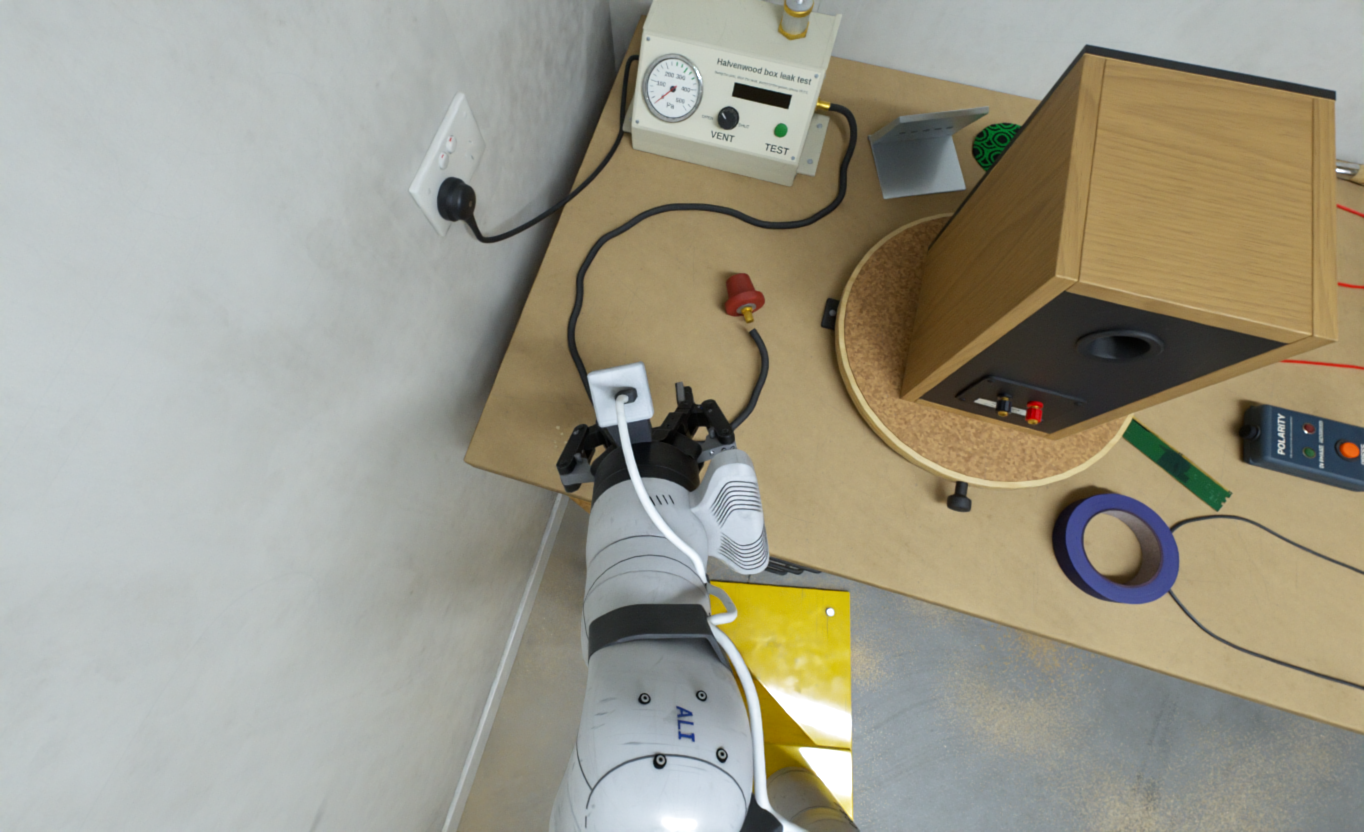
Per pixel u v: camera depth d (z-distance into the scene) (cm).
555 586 146.9
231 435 41.0
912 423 65.4
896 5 76.4
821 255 75.9
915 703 138.6
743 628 142.4
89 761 37.6
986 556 65.1
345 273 47.9
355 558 61.3
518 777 134.9
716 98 72.4
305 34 38.1
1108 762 135.0
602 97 96.7
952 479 64.7
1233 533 65.6
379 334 54.7
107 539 34.5
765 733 87.9
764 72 69.7
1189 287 39.0
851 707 138.5
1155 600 63.7
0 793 32.7
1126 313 41.0
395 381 59.6
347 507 57.3
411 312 59.0
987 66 80.6
